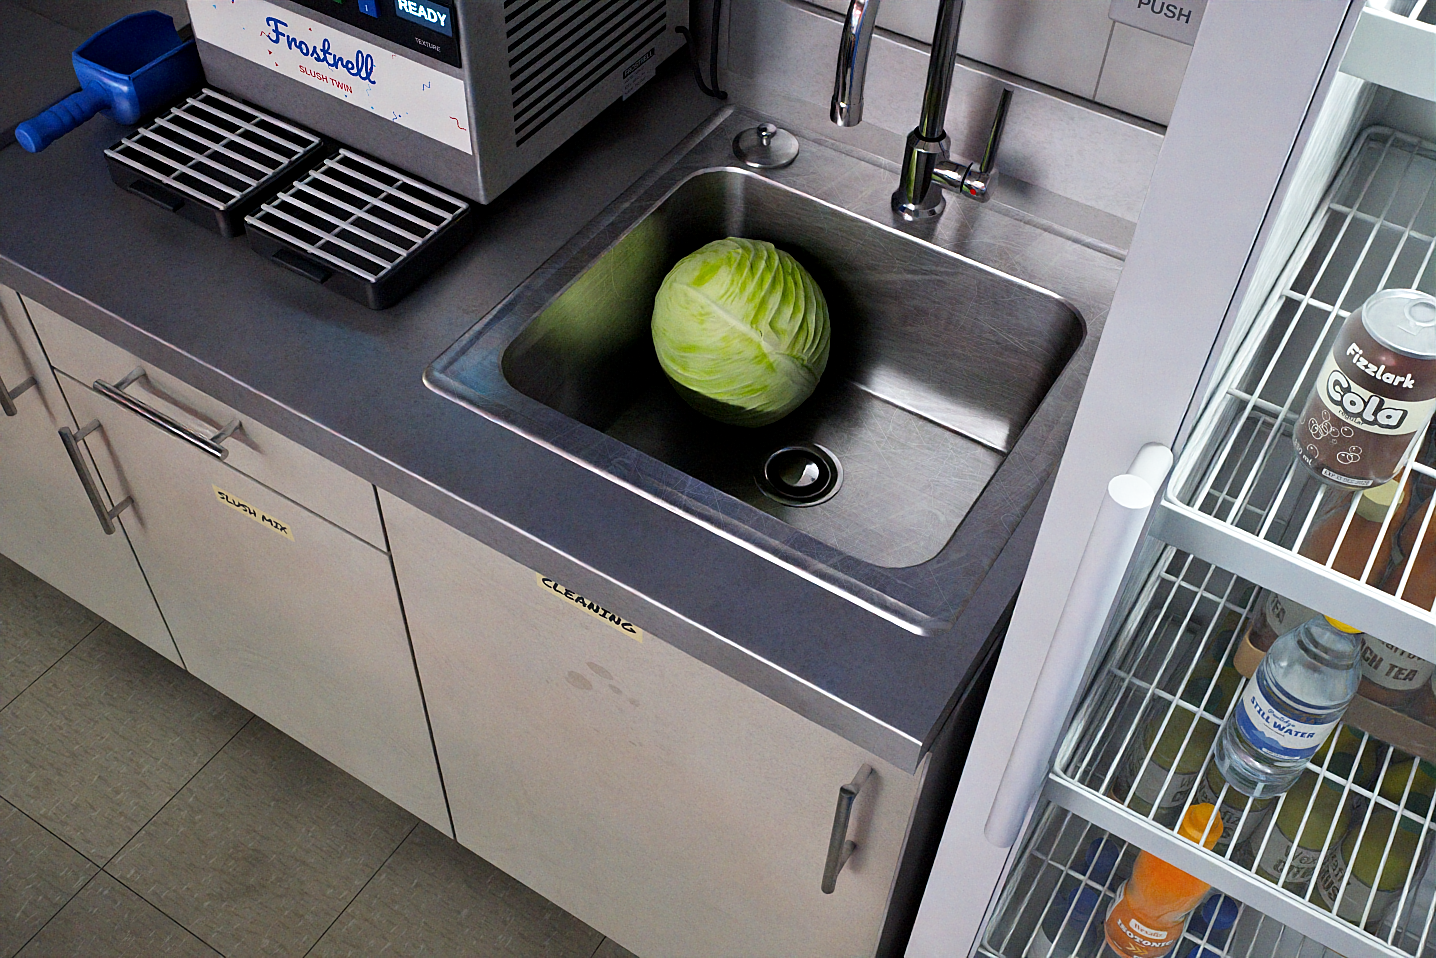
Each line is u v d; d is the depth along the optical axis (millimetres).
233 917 1811
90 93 1372
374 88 1276
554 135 1347
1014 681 892
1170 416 689
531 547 1095
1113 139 1325
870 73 1426
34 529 1895
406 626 1437
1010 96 1237
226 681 1867
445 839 1893
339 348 1217
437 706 1523
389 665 1522
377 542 1340
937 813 1222
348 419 1161
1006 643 872
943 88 1264
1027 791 858
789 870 1313
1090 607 718
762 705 1144
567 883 1657
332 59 1282
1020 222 1360
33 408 1606
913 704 996
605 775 1400
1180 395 677
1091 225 1365
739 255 1343
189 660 1895
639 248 1364
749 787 1249
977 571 1072
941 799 1202
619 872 1546
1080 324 1274
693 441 1432
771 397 1353
